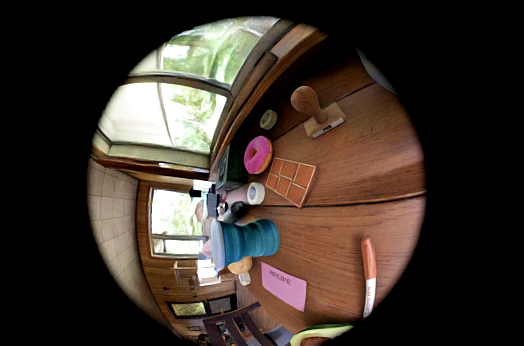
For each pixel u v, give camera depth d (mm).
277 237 171
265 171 243
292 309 103
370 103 54
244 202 326
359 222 74
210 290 1648
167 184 1676
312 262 111
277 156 210
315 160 133
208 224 720
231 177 286
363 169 76
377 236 53
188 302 1230
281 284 142
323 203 118
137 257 915
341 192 98
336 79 84
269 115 220
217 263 117
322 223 114
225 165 305
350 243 77
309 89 69
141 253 1050
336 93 93
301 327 67
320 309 67
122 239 645
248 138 366
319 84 115
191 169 934
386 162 53
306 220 136
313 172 128
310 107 82
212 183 1646
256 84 164
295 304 102
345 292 56
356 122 78
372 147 65
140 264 926
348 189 91
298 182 148
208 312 1359
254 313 1169
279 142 208
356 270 59
